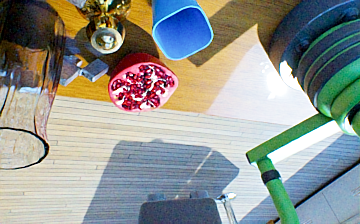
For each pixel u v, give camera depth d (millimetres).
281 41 487
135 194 2675
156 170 2446
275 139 511
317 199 3265
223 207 3250
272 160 527
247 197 3169
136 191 2639
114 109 1830
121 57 487
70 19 425
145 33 463
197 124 2095
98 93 536
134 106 498
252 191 3082
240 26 486
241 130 2248
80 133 1936
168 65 518
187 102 597
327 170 3011
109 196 2612
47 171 2171
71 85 512
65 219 2758
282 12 482
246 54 532
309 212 3337
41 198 2419
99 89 529
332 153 2767
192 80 555
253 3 460
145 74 463
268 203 3384
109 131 1975
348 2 435
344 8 441
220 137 2266
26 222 2651
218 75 558
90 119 1857
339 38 428
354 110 406
